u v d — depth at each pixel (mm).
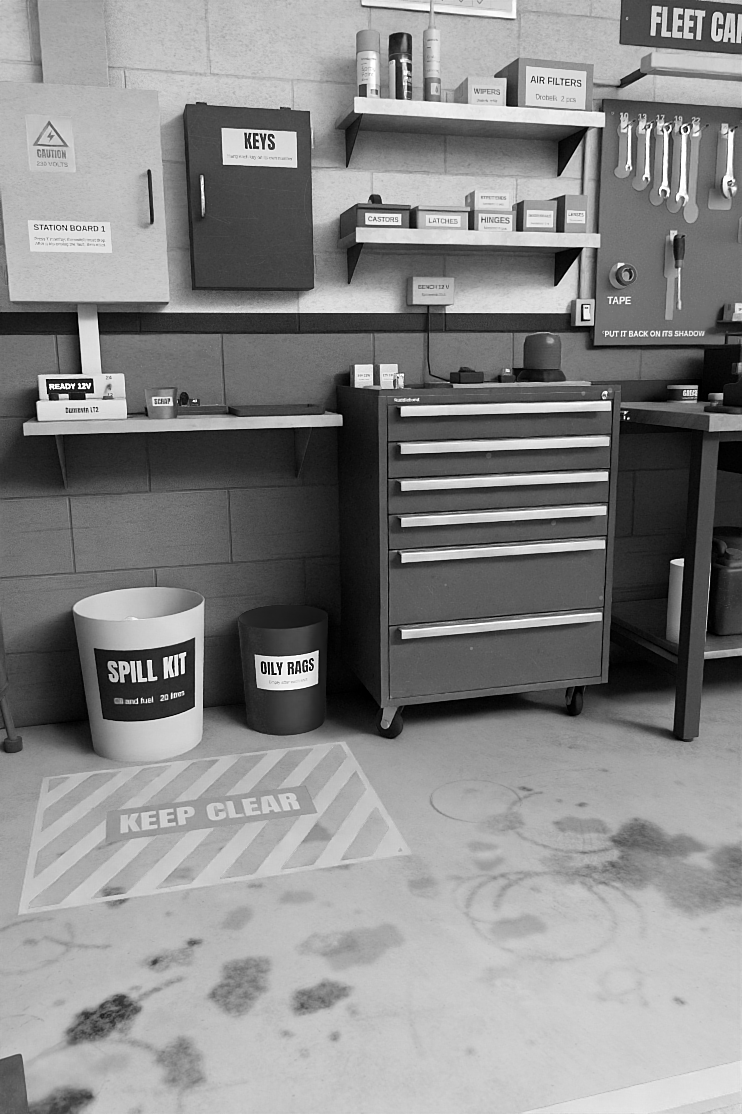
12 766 2415
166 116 2450
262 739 2569
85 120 2286
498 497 2420
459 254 2733
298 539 2780
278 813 2145
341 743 2534
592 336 2879
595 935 1679
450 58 2612
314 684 2595
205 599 2742
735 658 3210
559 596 2528
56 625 2643
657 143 2793
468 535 2420
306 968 1597
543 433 2417
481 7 2594
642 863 1916
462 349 2794
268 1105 1304
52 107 2261
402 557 2347
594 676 2615
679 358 2993
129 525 2640
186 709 2462
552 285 2828
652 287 2885
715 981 1552
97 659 2370
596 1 2688
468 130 2598
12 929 1717
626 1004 1499
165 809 2171
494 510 2423
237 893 1825
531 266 2799
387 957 1624
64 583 2625
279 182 2464
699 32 2784
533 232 2548
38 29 2332
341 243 2581
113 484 2605
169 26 2408
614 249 2826
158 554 2678
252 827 2082
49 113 2262
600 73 2734
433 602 2432
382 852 1970
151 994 1536
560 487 2462
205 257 2454
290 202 2482
